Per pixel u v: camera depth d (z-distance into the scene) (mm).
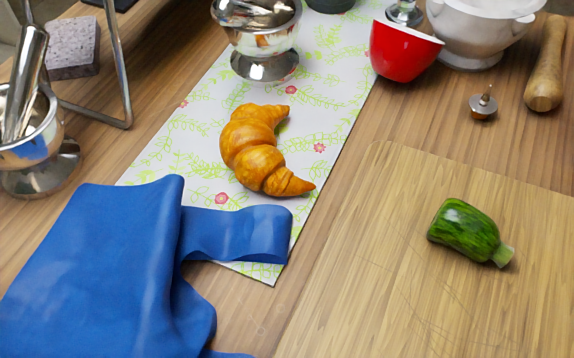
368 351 399
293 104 600
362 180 506
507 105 598
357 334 408
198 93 615
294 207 506
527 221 472
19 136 488
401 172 512
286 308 444
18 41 481
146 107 606
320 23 700
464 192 495
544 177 529
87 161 555
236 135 501
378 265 446
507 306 420
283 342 405
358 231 469
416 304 423
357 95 607
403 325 412
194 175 535
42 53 490
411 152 528
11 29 1845
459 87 619
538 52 658
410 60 565
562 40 637
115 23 494
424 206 485
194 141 565
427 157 524
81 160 548
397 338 405
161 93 621
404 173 511
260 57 584
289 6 602
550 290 428
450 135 569
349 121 580
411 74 582
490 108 567
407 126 579
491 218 475
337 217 479
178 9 734
